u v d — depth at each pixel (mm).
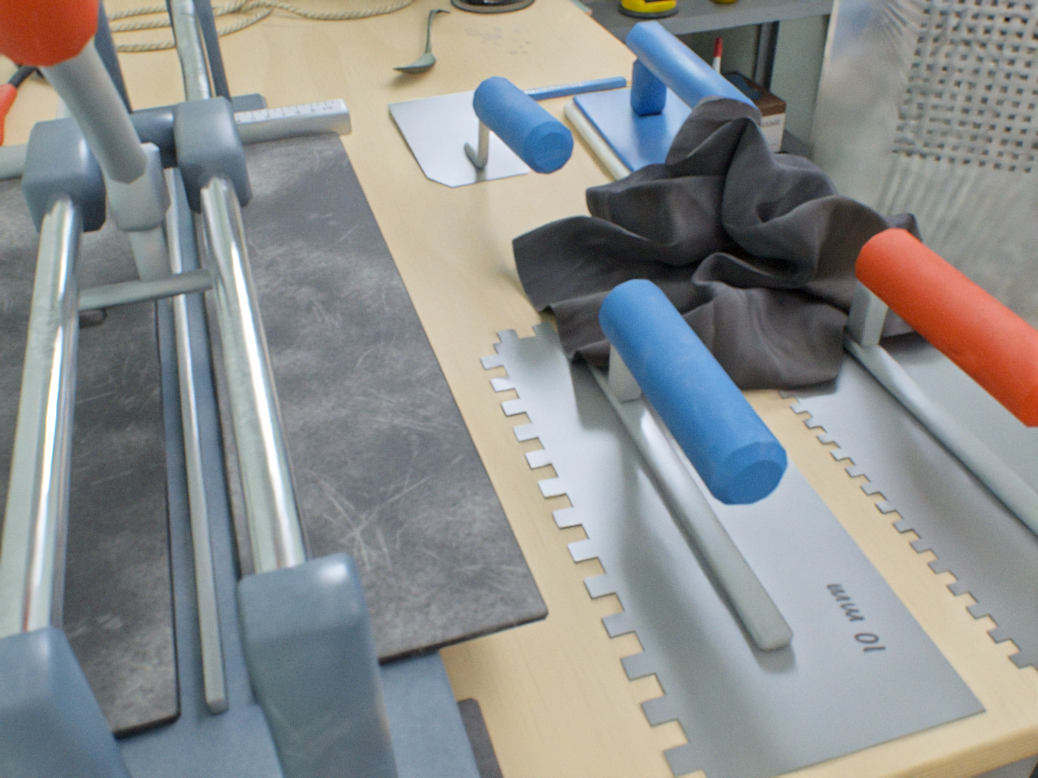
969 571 395
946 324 422
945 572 396
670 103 740
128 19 986
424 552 366
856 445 456
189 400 439
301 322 489
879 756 334
